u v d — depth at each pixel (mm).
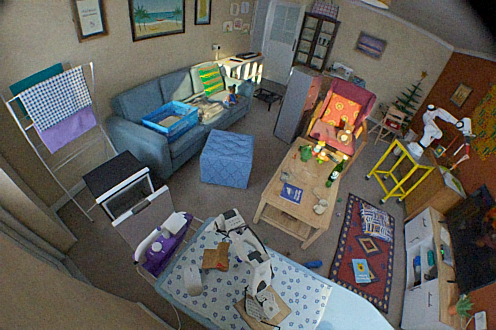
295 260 1619
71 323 293
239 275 660
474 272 829
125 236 1185
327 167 1784
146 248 564
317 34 3015
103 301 633
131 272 1400
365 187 2326
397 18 2146
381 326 550
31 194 1124
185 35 1995
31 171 1233
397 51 2587
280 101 3502
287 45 3631
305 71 1937
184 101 2317
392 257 1678
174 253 698
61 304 327
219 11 2170
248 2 2515
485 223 878
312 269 1575
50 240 1200
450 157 1778
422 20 1591
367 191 2282
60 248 1320
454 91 1830
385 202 2197
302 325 561
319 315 583
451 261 1103
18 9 537
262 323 549
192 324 1224
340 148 2144
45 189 1430
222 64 2667
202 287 620
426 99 2764
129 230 1186
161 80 1899
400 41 2421
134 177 1279
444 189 1394
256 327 540
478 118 1248
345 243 1754
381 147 3126
